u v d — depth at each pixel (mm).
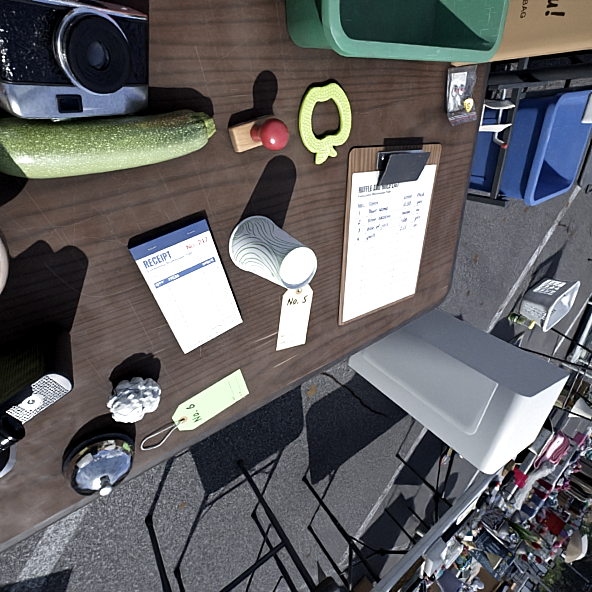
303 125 439
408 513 3816
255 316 523
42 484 428
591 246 3989
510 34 476
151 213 381
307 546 2637
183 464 1557
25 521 433
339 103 457
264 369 579
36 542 1276
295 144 452
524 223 2688
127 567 1600
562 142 1229
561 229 3210
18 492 414
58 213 332
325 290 591
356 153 512
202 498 1721
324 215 526
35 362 306
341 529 1928
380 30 455
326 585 1211
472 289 2598
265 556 1393
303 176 478
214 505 1797
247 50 375
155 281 402
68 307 369
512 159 1117
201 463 1622
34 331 359
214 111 379
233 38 362
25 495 421
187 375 492
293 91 422
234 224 445
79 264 359
